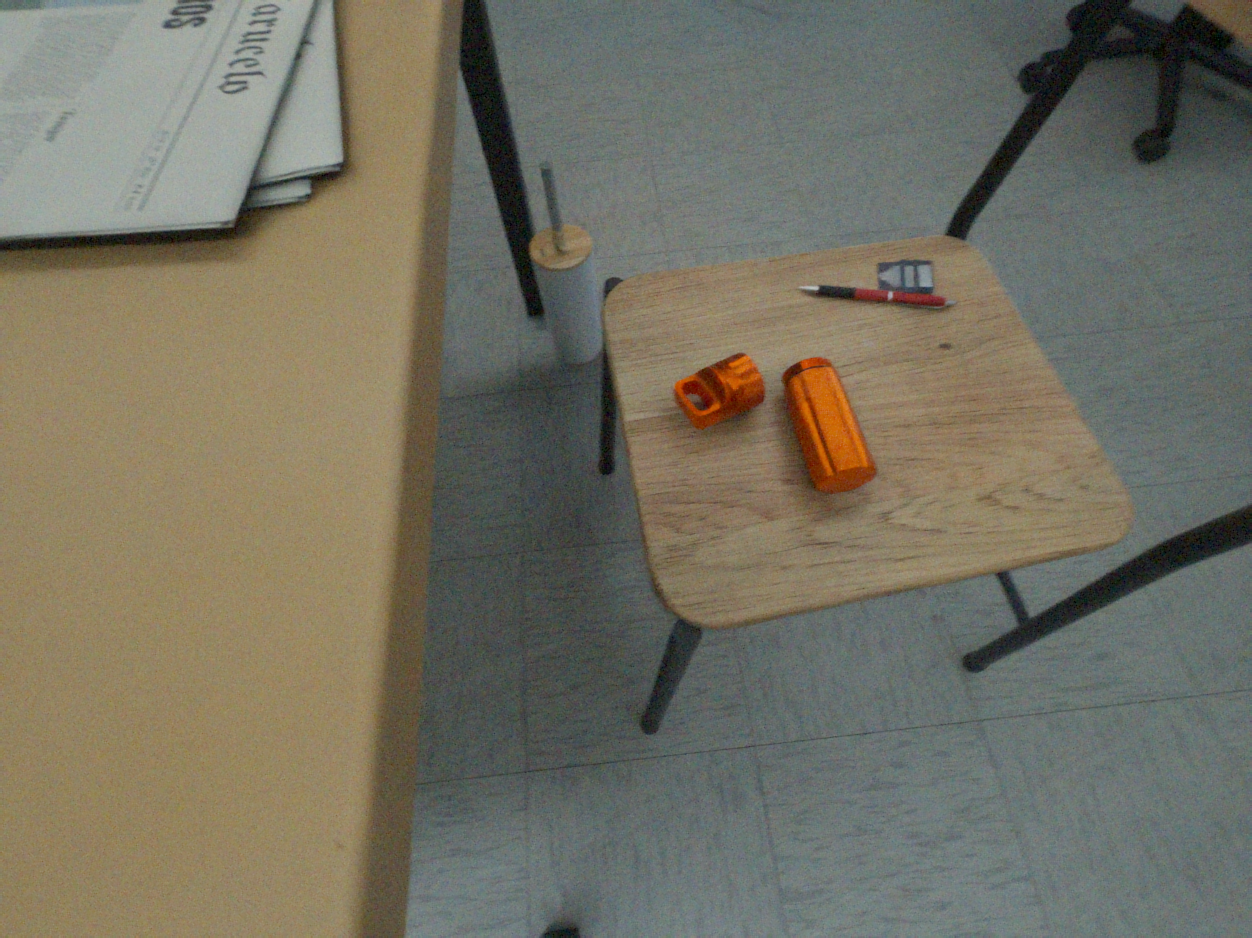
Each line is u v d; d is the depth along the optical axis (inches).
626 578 36.17
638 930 28.27
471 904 28.93
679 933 28.17
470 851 29.94
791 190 51.57
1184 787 30.27
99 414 6.77
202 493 6.26
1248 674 32.63
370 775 5.04
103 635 5.60
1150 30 54.05
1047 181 51.12
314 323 7.29
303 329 7.25
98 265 7.87
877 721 32.11
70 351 7.21
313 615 5.63
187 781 5.01
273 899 4.61
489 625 35.11
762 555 18.13
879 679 33.08
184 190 7.93
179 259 7.87
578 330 39.94
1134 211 49.14
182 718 5.24
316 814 4.87
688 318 22.48
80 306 7.54
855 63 59.88
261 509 6.15
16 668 5.48
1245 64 51.38
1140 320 43.98
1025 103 56.10
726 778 31.08
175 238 8.06
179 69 9.31
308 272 7.69
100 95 9.05
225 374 6.97
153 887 4.67
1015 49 60.14
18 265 7.91
